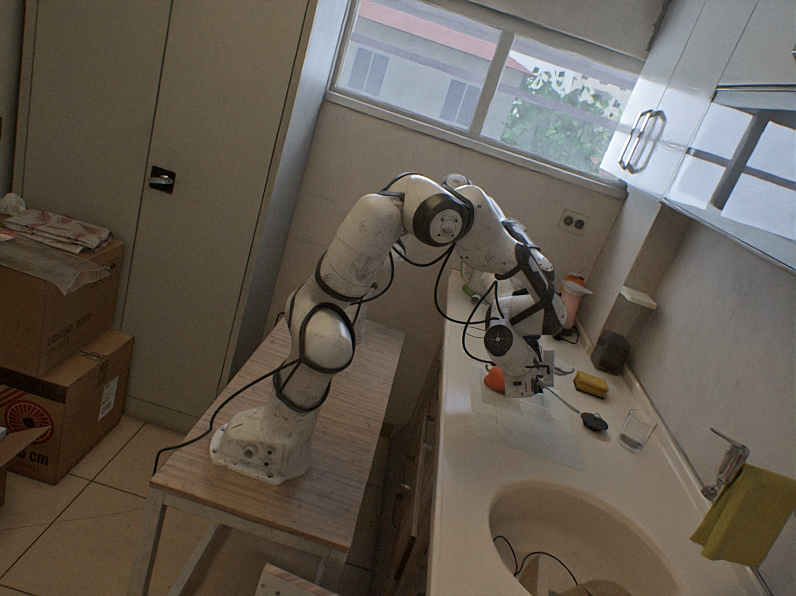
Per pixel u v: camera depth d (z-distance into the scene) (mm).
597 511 1374
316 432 1463
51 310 1836
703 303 1800
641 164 1922
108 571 1811
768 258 1094
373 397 1697
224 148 2055
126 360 2279
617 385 2049
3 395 1930
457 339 1981
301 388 1205
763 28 1411
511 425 1562
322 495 1267
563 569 1358
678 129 1715
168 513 2078
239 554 2013
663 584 1244
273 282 2620
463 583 1013
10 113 2100
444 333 2017
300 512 1203
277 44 1926
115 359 2176
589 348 2223
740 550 1153
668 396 1823
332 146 2469
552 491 1382
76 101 2050
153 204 2148
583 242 2504
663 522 1371
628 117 2230
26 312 1812
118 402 2337
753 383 1451
